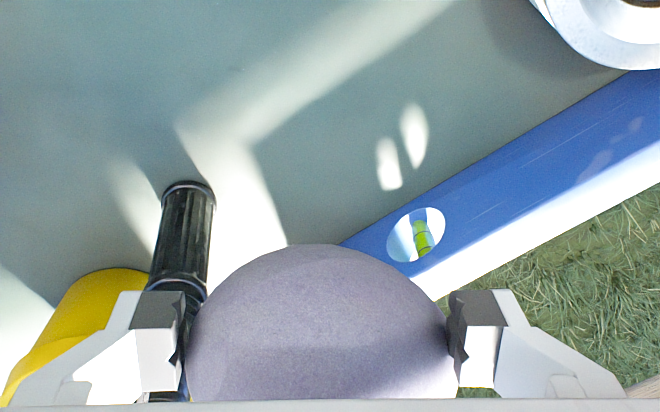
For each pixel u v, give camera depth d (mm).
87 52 289
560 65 313
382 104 317
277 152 328
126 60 293
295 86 307
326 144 327
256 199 344
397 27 294
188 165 328
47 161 320
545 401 117
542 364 142
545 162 311
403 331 155
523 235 305
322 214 354
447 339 169
